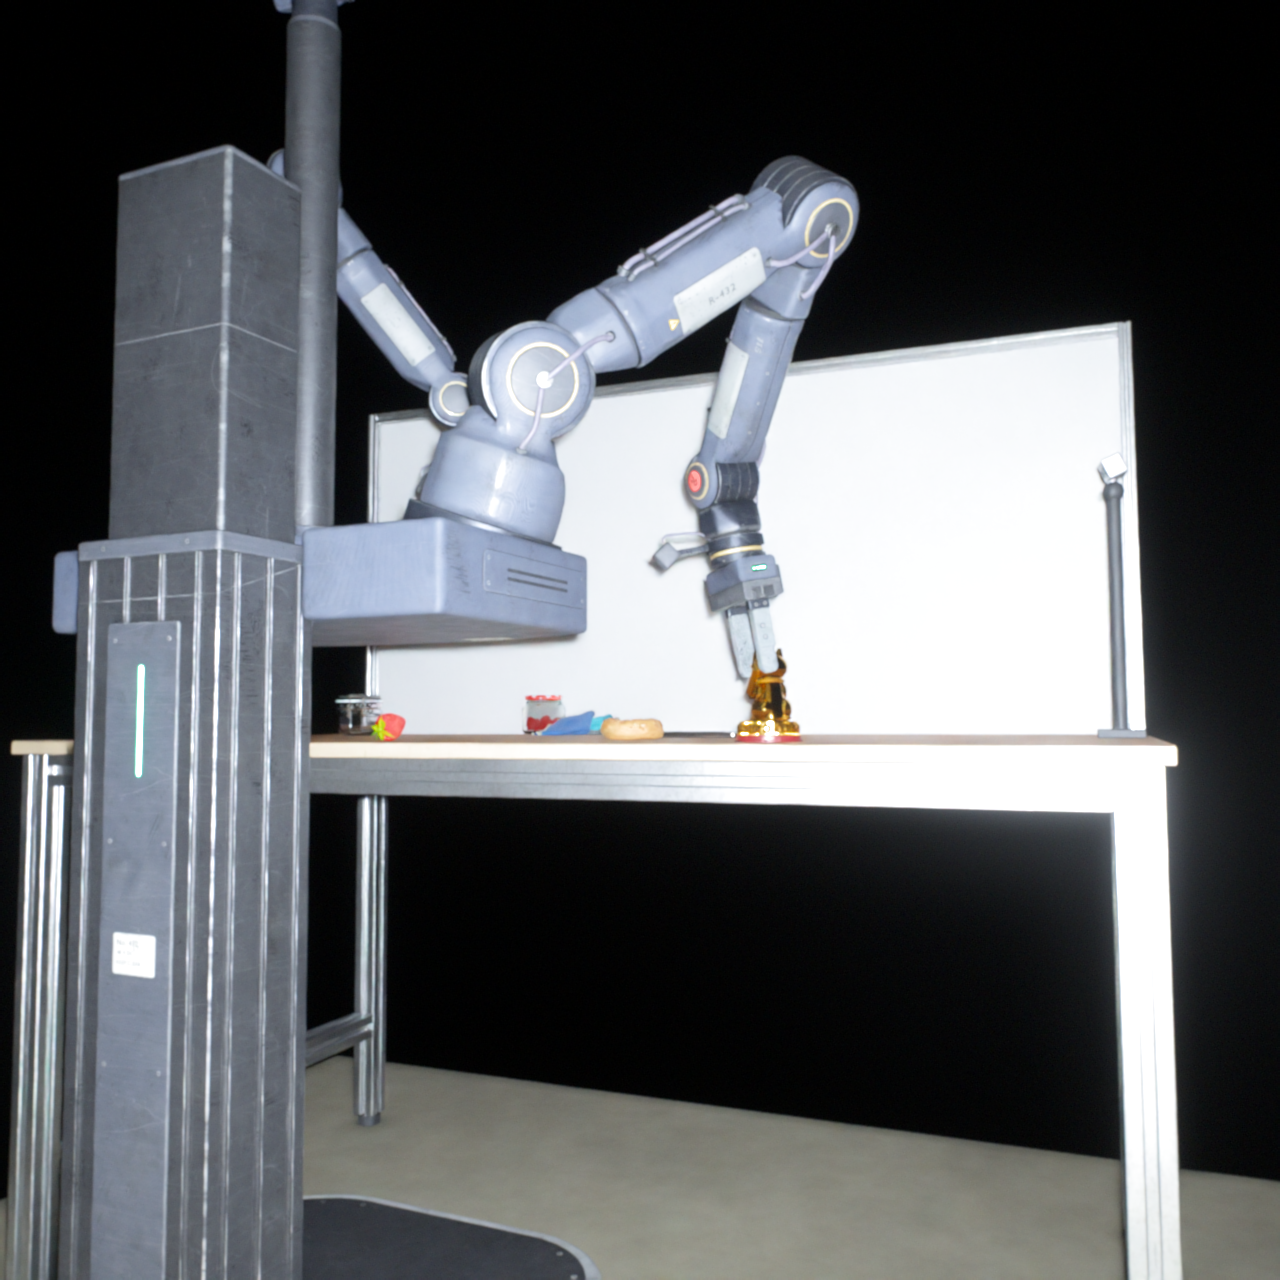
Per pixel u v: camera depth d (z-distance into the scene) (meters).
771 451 2.122
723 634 2.135
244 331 0.962
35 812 1.622
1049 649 1.918
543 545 1.087
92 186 2.185
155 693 0.927
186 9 2.424
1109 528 1.540
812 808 2.364
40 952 1.591
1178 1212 1.046
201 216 0.962
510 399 1.067
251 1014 0.925
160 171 0.986
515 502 1.074
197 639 0.918
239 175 0.963
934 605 1.993
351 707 2.001
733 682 2.122
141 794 0.927
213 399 0.943
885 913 2.294
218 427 0.939
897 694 2.008
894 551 2.025
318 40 1.130
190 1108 0.894
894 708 2.008
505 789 1.332
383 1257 1.201
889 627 2.020
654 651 2.184
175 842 0.911
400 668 2.396
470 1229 1.266
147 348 0.979
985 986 2.211
